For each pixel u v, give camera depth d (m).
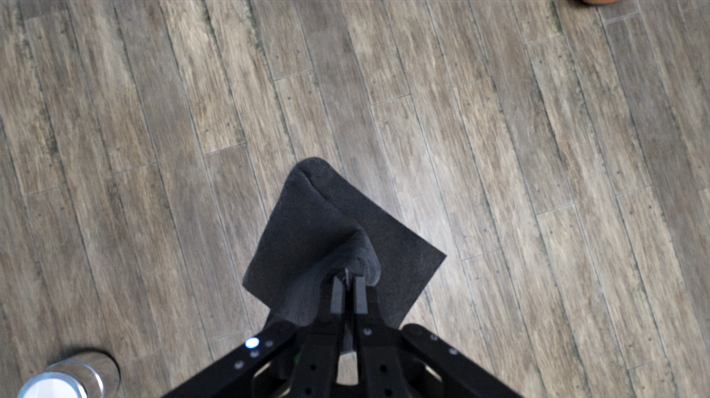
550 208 0.317
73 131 0.302
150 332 0.298
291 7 0.315
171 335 0.298
